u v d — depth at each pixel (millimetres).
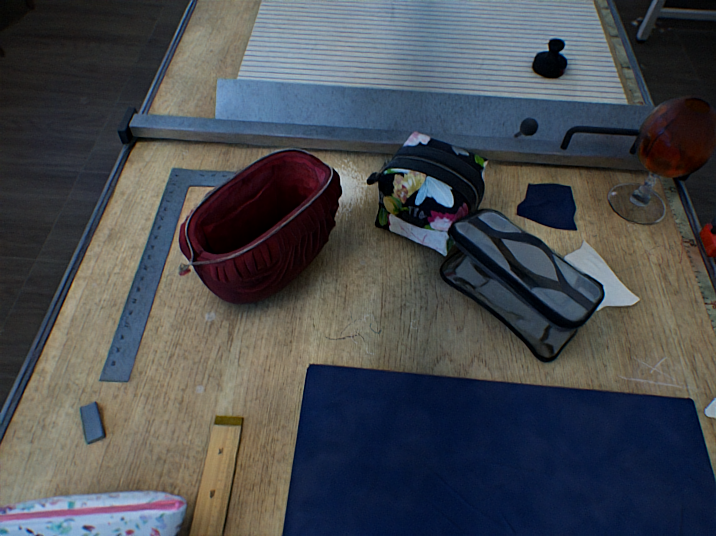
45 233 2018
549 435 715
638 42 2851
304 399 735
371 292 845
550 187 981
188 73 1149
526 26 1279
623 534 649
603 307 841
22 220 2050
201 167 991
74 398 734
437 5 1321
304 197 890
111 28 2791
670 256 903
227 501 659
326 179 787
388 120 1011
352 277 860
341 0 1322
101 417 720
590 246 908
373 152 1026
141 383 749
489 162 1020
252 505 662
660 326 825
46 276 1909
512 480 681
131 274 852
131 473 680
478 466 690
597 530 650
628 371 780
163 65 1153
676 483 685
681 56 2793
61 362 763
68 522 542
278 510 660
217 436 702
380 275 864
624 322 827
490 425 721
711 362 792
